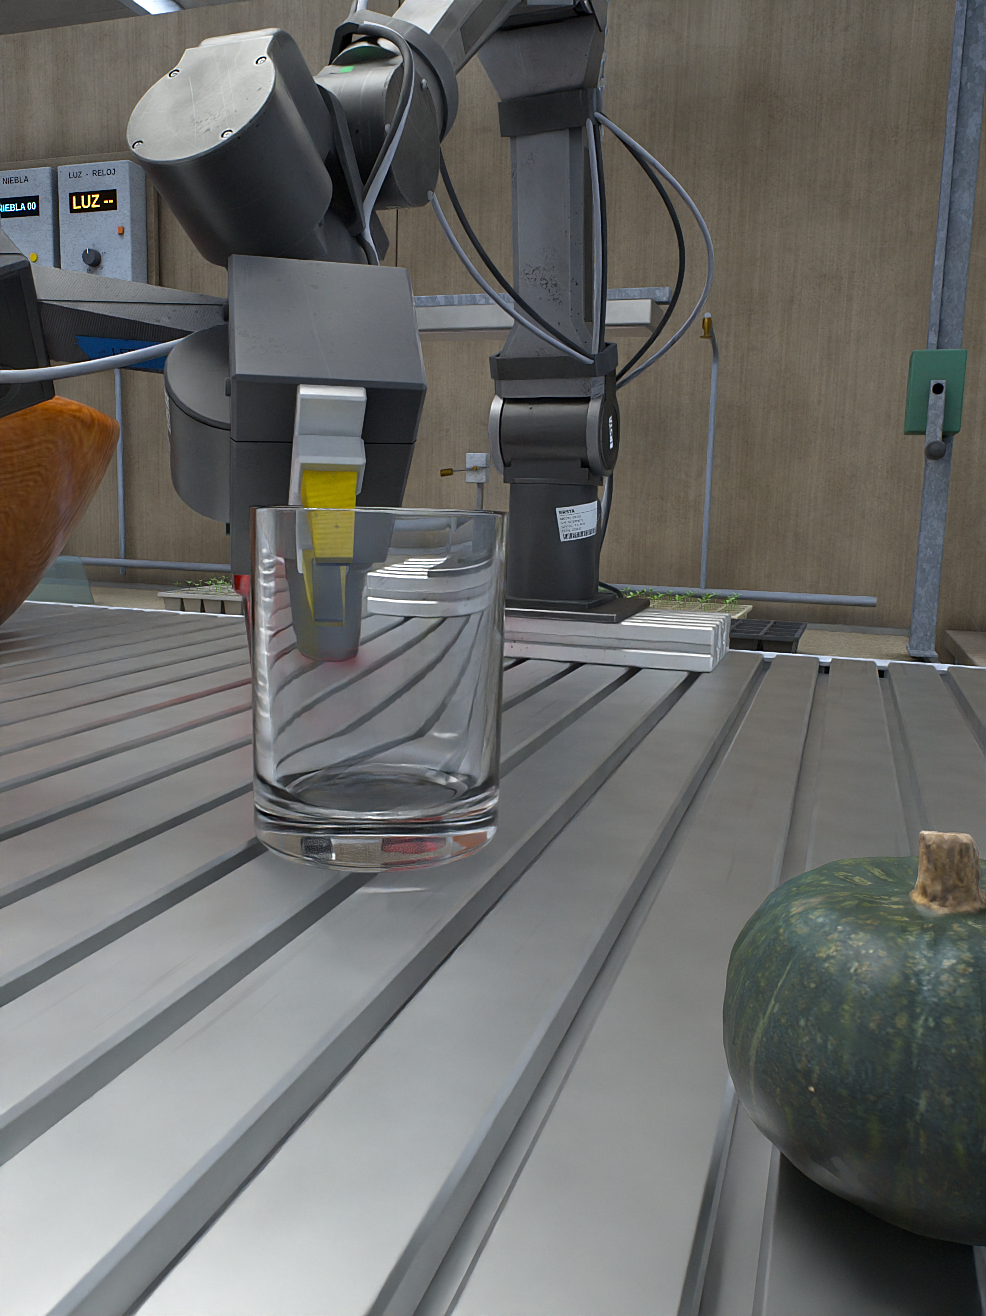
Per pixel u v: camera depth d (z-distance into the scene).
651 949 0.259
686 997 0.234
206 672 0.651
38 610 0.950
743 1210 0.182
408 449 0.361
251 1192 0.165
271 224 0.373
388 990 0.241
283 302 0.343
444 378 2.268
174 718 0.509
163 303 0.389
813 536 2.071
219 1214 0.177
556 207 0.690
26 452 0.693
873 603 1.982
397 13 0.513
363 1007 0.228
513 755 0.461
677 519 2.151
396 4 2.193
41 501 0.726
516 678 0.649
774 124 1.995
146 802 0.370
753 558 2.113
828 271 1.999
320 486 0.337
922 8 1.892
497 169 2.172
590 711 0.552
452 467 2.289
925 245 1.941
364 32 0.458
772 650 1.535
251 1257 0.151
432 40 0.471
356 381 0.332
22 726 0.483
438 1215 0.163
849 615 2.070
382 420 0.347
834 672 0.705
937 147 1.914
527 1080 0.209
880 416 2.004
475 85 2.164
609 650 0.707
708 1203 0.167
